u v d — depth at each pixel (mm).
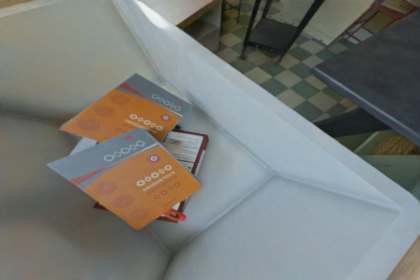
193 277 181
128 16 214
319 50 1448
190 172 223
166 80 391
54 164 147
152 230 284
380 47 197
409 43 204
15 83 228
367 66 183
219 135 363
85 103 338
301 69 1342
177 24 791
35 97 263
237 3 1660
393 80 177
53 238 165
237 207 290
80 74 273
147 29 201
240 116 207
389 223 110
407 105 164
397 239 104
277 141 183
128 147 176
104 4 206
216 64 156
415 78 180
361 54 190
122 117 200
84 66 264
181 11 828
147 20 178
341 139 867
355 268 98
